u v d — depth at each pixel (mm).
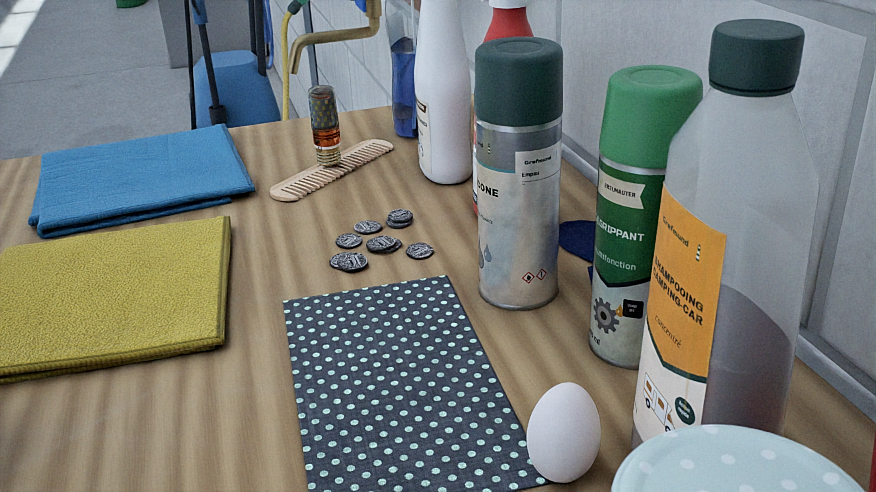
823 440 507
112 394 578
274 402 563
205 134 994
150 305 660
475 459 504
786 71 354
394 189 859
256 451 521
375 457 509
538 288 643
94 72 4546
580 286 676
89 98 4137
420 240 758
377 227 778
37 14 5930
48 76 4516
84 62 4736
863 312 543
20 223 827
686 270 403
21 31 5486
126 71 4535
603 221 543
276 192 851
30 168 955
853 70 515
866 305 539
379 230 776
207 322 634
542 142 586
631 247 533
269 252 751
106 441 536
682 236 402
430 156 855
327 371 588
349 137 997
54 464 519
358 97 2199
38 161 973
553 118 584
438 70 810
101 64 4683
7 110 4026
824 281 576
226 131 997
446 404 550
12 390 587
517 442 515
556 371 579
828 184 554
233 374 592
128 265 715
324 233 779
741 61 354
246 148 980
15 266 722
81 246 749
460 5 1234
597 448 472
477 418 537
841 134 535
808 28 547
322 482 492
